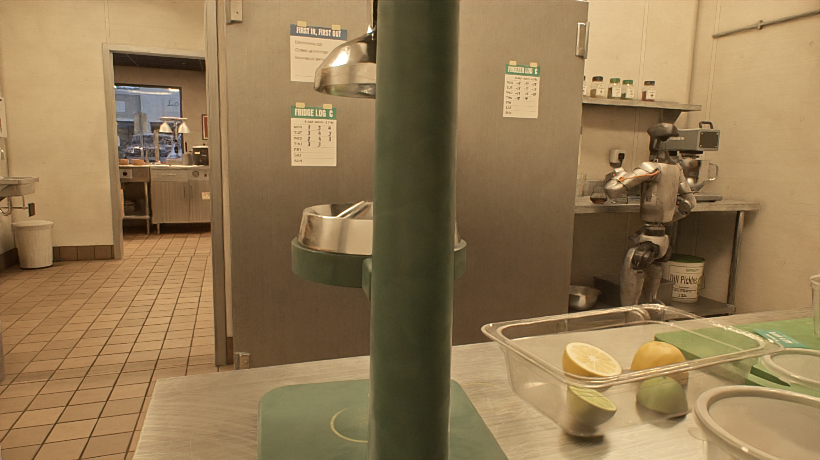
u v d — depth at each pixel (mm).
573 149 2347
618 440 448
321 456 370
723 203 2994
